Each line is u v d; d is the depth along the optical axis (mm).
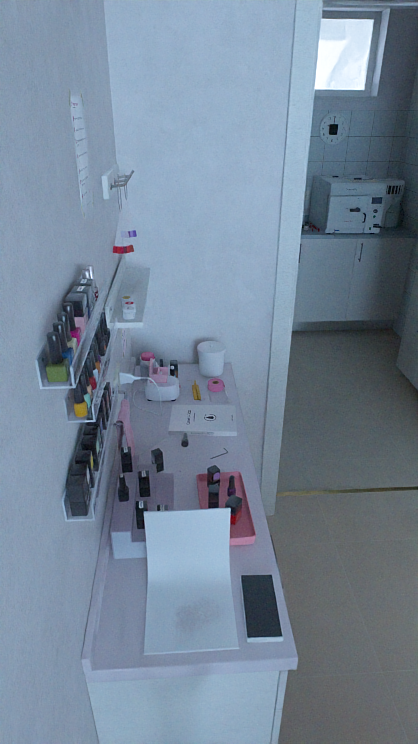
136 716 966
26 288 615
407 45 3864
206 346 1839
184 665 893
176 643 925
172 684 920
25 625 575
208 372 1837
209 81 1522
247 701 967
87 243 1045
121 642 930
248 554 1115
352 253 4071
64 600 762
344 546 2266
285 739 1571
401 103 4062
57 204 788
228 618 970
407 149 4130
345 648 1837
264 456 2248
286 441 2979
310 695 1689
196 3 1425
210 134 1595
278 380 2054
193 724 995
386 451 2897
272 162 1649
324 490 2595
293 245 1779
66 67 885
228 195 1691
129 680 905
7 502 527
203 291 1854
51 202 751
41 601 641
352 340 4286
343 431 3075
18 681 546
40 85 706
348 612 1969
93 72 1189
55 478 729
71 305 739
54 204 769
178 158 1623
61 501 761
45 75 736
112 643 928
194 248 1772
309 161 4227
